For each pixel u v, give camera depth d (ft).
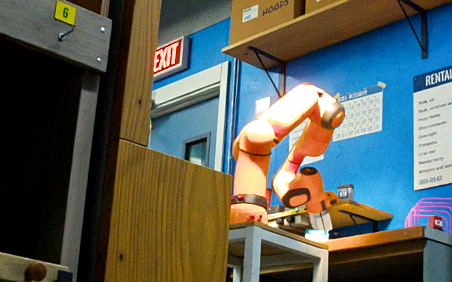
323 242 9.602
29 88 6.234
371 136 12.198
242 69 14.791
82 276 5.041
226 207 5.616
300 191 10.668
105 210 5.037
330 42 13.200
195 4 16.392
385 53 12.408
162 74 16.361
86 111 5.182
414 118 11.667
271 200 13.396
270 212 12.230
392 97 12.092
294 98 9.707
